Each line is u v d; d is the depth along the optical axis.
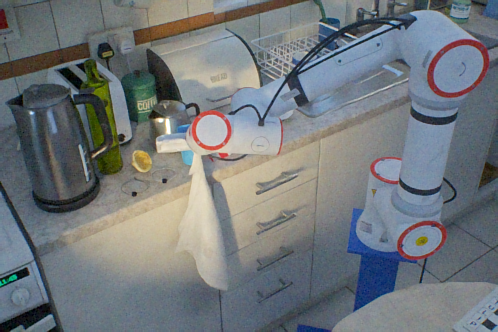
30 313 1.289
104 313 1.500
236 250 1.705
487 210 2.732
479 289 1.302
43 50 1.642
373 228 1.411
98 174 1.467
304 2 2.146
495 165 2.737
